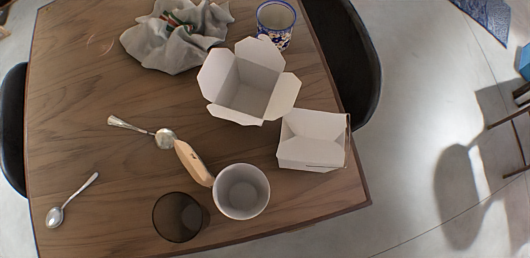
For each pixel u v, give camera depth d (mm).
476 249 1284
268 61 562
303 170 607
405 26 1673
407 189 1393
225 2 721
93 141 616
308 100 649
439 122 1497
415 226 1338
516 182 1391
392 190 1392
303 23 705
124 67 668
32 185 581
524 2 1893
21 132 662
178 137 622
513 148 1457
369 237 1328
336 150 505
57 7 730
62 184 586
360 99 686
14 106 651
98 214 571
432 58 1614
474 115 1515
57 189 582
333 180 602
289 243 1323
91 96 647
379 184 1401
